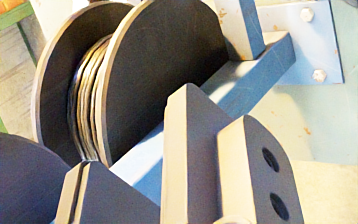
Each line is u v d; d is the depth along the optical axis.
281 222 0.093
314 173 1.860
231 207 0.093
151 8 0.521
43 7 0.853
